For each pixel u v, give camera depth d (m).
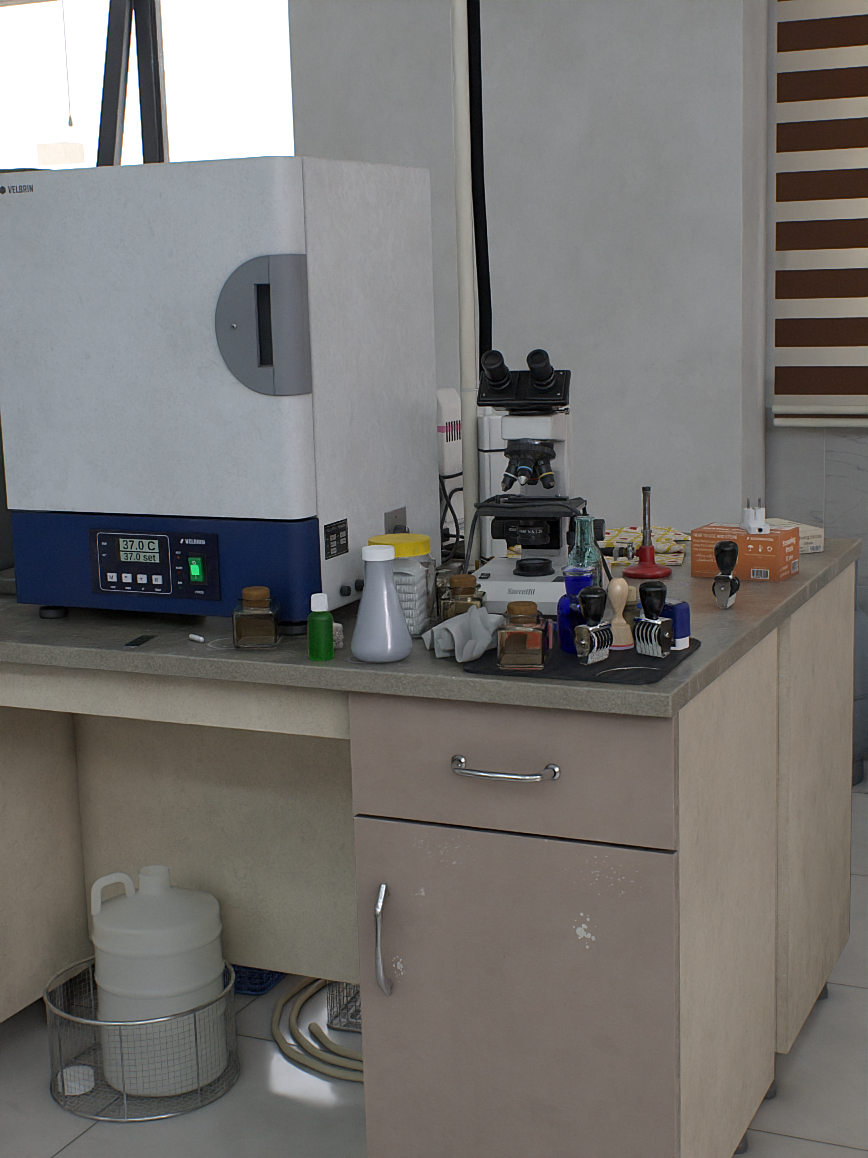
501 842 2.177
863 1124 2.695
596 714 2.090
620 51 4.339
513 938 2.194
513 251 4.554
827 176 4.365
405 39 4.576
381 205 2.515
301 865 2.925
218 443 2.366
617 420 4.515
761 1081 2.565
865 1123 2.698
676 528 4.499
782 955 2.698
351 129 4.688
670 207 4.356
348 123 4.689
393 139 4.642
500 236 4.562
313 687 2.219
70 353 2.443
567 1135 2.212
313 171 2.323
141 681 2.412
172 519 2.425
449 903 2.225
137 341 2.392
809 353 4.461
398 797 2.229
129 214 2.361
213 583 2.411
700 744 2.159
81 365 2.439
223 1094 2.859
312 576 2.375
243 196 2.281
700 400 4.412
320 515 2.388
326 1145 2.681
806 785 2.761
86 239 2.398
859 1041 2.981
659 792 2.074
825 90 4.331
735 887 2.361
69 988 2.983
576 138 4.427
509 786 2.158
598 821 2.115
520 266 4.553
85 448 2.461
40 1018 3.177
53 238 2.421
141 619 2.552
